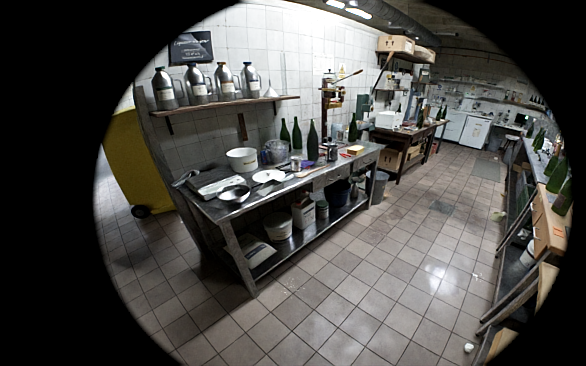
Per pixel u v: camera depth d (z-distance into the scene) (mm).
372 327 1256
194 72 958
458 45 4330
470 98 4674
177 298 1353
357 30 1890
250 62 1177
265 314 1312
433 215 2352
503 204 2600
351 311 1354
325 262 1726
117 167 1762
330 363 1062
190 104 1049
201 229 1458
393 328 1248
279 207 2125
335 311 1352
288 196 2162
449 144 5059
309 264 1703
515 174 3062
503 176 3434
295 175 1332
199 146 1287
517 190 2457
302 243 1650
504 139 4745
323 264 1707
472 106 4865
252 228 1794
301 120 1874
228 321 1248
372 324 1274
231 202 967
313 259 1751
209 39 1020
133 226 2010
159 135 1074
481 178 3311
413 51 2320
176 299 1345
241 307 1344
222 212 959
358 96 2242
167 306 1285
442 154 4316
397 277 1605
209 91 1185
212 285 1480
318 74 1784
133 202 2021
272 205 2036
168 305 1294
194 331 1160
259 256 1435
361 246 1898
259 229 1785
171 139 1136
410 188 2917
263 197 1086
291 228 1664
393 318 1309
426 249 1877
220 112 1298
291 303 1394
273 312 1328
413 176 3276
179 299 1348
